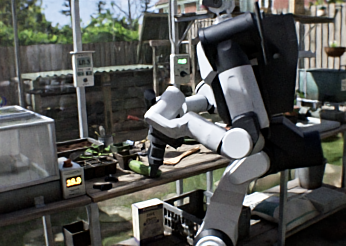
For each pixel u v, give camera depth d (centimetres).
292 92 113.2
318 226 274.7
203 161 169.6
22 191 122.6
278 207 217.5
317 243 250.9
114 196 136.7
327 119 234.1
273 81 114.0
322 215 228.8
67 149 176.3
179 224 207.2
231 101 99.5
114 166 156.1
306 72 256.1
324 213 231.4
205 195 231.7
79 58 179.0
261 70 112.0
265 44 108.9
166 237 211.5
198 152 184.1
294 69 111.7
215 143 102.9
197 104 153.1
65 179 129.8
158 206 205.2
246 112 97.3
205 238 131.3
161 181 148.0
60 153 165.4
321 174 267.8
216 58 101.2
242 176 123.4
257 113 97.5
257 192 268.2
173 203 223.8
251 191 273.9
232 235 132.4
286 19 109.6
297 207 221.7
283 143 120.2
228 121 121.6
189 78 218.5
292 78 112.4
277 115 210.5
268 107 115.7
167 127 107.8
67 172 129.9
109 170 155.2
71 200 130.2
